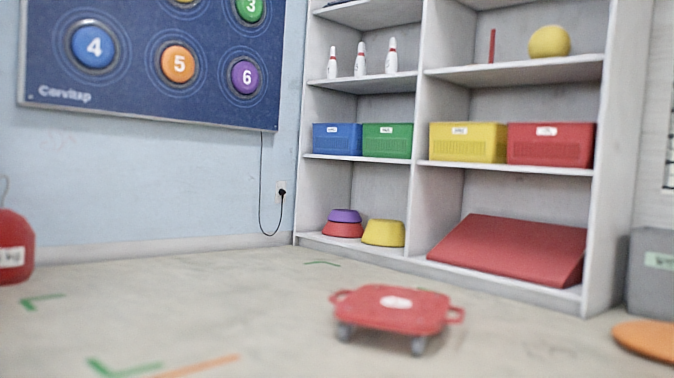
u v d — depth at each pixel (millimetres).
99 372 1101
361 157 2516
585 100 2177
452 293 2014
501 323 1660
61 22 1911
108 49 2017
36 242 1972
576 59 1801
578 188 2195
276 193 2782
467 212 2571
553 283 1876
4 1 1829
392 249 2493
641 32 1922
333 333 1454
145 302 1625
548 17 2290
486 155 2076
